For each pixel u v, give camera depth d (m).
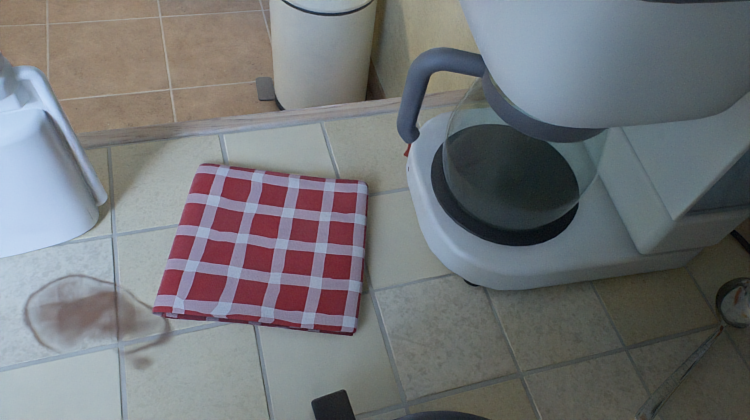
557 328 0.513
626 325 0.523
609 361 0.502
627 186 0.513
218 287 0.481
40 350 0.446
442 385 0.471
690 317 0.537
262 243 0.512
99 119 1.707
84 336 0.456
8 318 0.456
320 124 0.605
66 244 0.497
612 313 0.528
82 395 0.433
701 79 0.319
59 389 0.433
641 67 0.300
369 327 0.490
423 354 0.483
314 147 0.587
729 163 0.404
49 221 0.467
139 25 1.934
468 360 0.486
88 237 0.502
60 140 0.436
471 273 0.504
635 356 0.508
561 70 0.306
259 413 0.442
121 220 0.514
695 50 0.297
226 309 0.471
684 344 0.521
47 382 0.435
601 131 0.422
